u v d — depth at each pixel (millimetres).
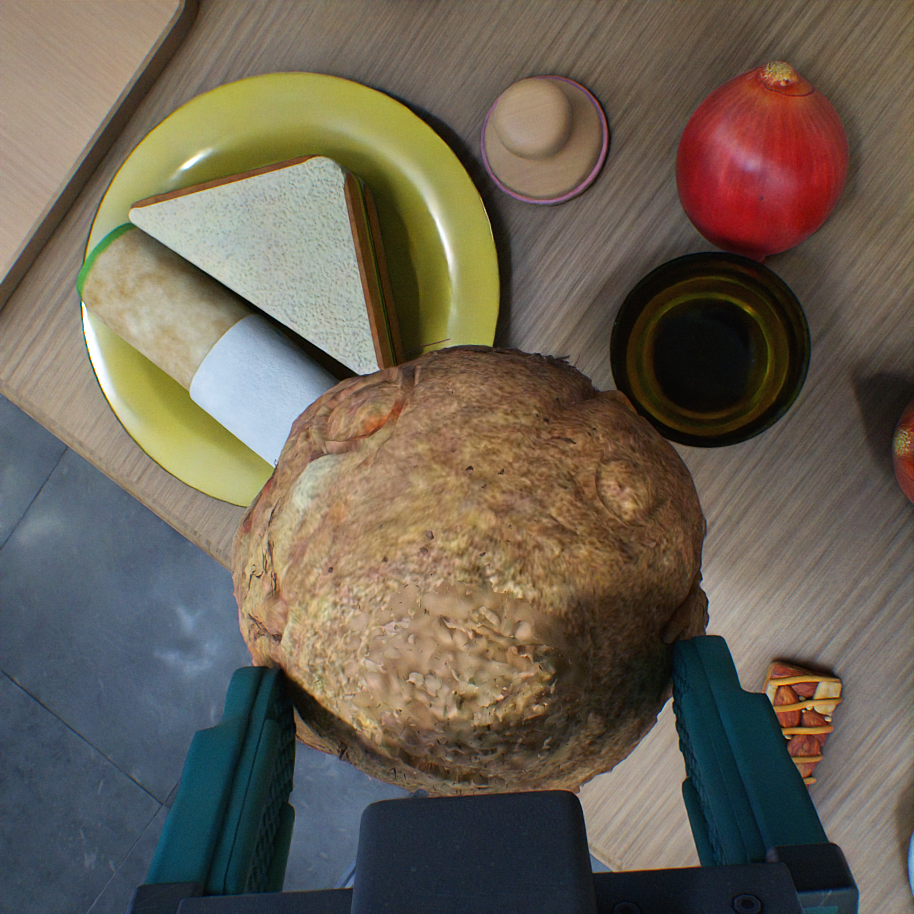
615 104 531
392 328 525
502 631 232
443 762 244
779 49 516
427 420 248
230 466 555
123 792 1592
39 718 1612
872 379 514
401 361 528
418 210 535
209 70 569
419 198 533
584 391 271
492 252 525
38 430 1595
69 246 587
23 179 571
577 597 239
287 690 260
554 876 148
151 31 555
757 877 173
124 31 558
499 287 525
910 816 518
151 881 197
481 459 242
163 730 1576
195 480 558
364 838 158
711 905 169
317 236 498
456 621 233
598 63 532
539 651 235
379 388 261
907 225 508
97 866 1604
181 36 566
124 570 1578
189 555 1558
